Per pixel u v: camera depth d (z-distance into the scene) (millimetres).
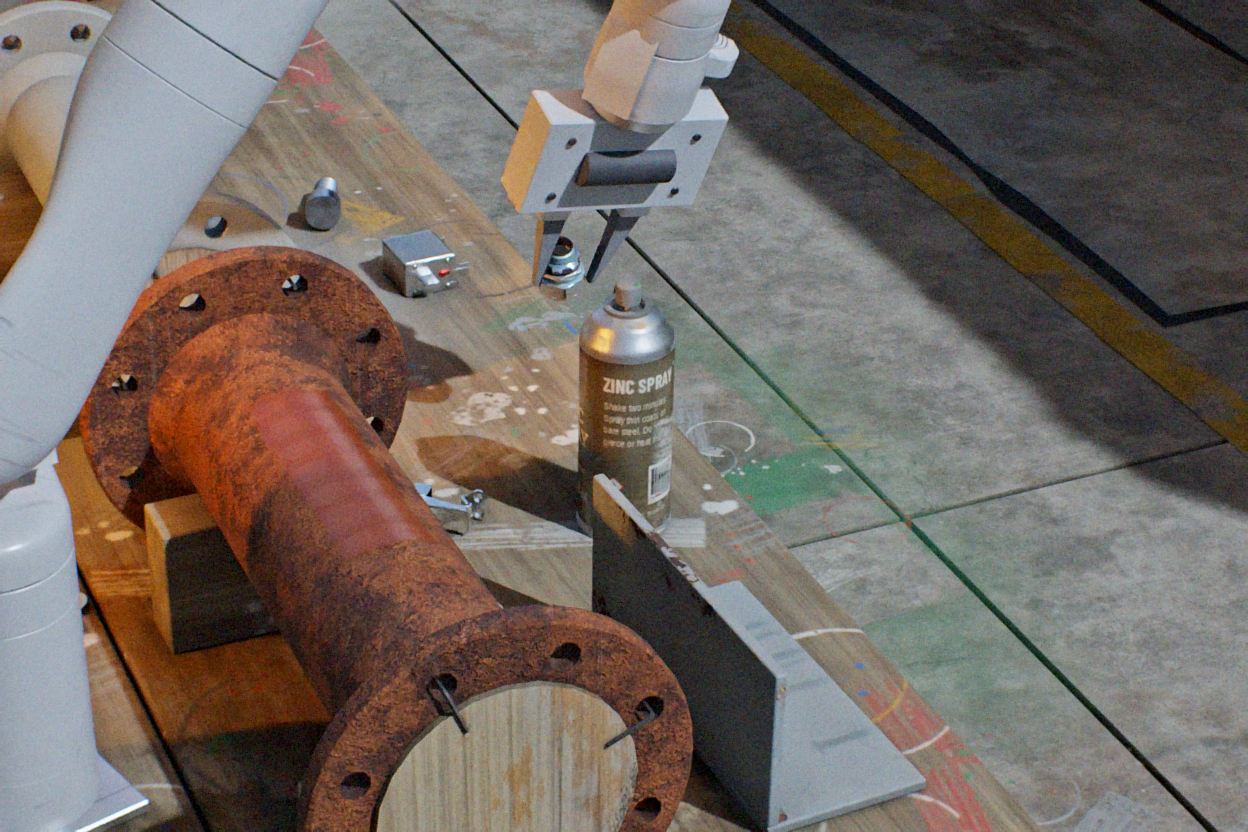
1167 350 3698
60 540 1496
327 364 1760
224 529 1658
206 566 1721
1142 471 3424
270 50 1409
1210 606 3164
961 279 3872
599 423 1823
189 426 1710
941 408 3553
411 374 2064
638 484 1843
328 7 4711
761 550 1863
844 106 4386
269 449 1633
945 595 3175
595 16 4703
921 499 3358
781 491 3364
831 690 1711
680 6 1708
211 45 1391
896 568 3222
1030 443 3480
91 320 1420
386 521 1552
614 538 1709
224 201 1874
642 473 1840
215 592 1733
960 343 3707
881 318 3765
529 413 2017
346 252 2238
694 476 1945
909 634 3105
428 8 4721
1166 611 3153
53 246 1398
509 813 1426
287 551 1566
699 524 1890
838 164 4198
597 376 1807
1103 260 3929
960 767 1657
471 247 2250
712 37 1742
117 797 1600
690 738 1463
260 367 1705
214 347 1727
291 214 2298
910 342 3707
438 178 2364
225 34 1392
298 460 1613
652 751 1455
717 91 4432
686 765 1471
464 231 2276
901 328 3741
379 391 1809
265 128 2448
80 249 1402
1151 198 4113
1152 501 3362
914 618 3133
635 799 1467
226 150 1431
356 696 1369
